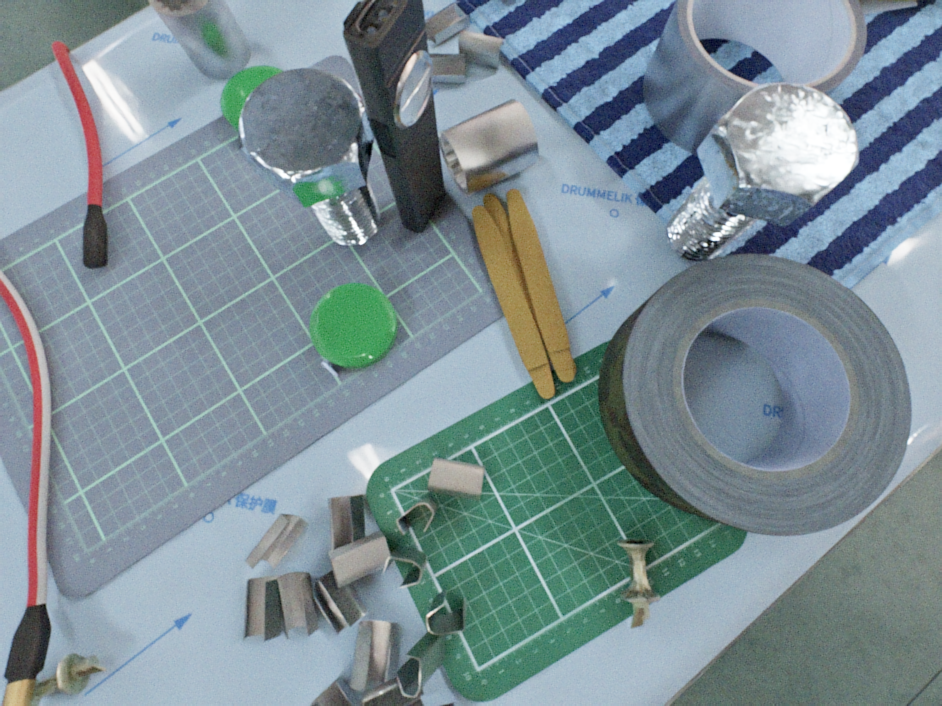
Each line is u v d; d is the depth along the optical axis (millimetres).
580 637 245
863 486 212
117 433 271
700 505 212
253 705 242
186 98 322
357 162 210
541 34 326
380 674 244
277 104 211
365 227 283
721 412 272
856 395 220
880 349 224
